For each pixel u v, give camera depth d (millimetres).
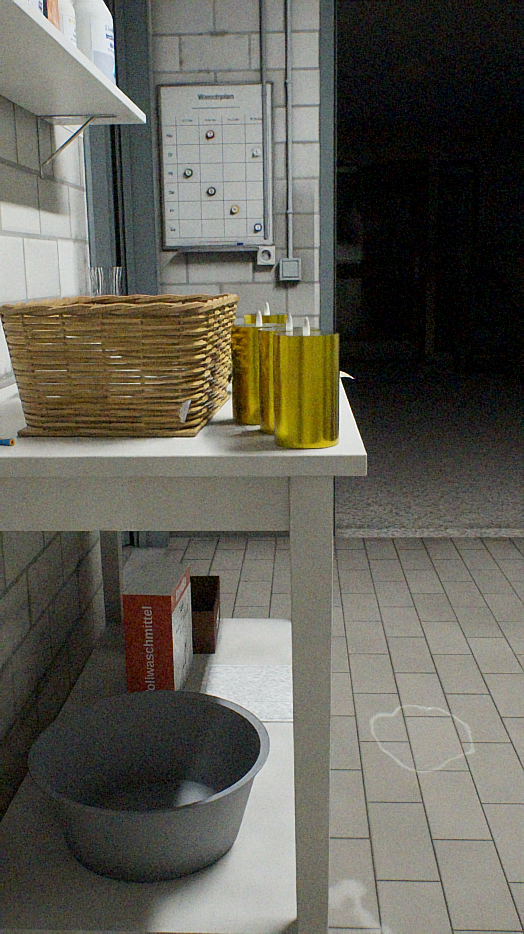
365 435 5794
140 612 1734
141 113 1887
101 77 1509
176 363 1068
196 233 3387
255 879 1274
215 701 1504
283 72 3262
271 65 3259
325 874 1138
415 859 1656
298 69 3258
